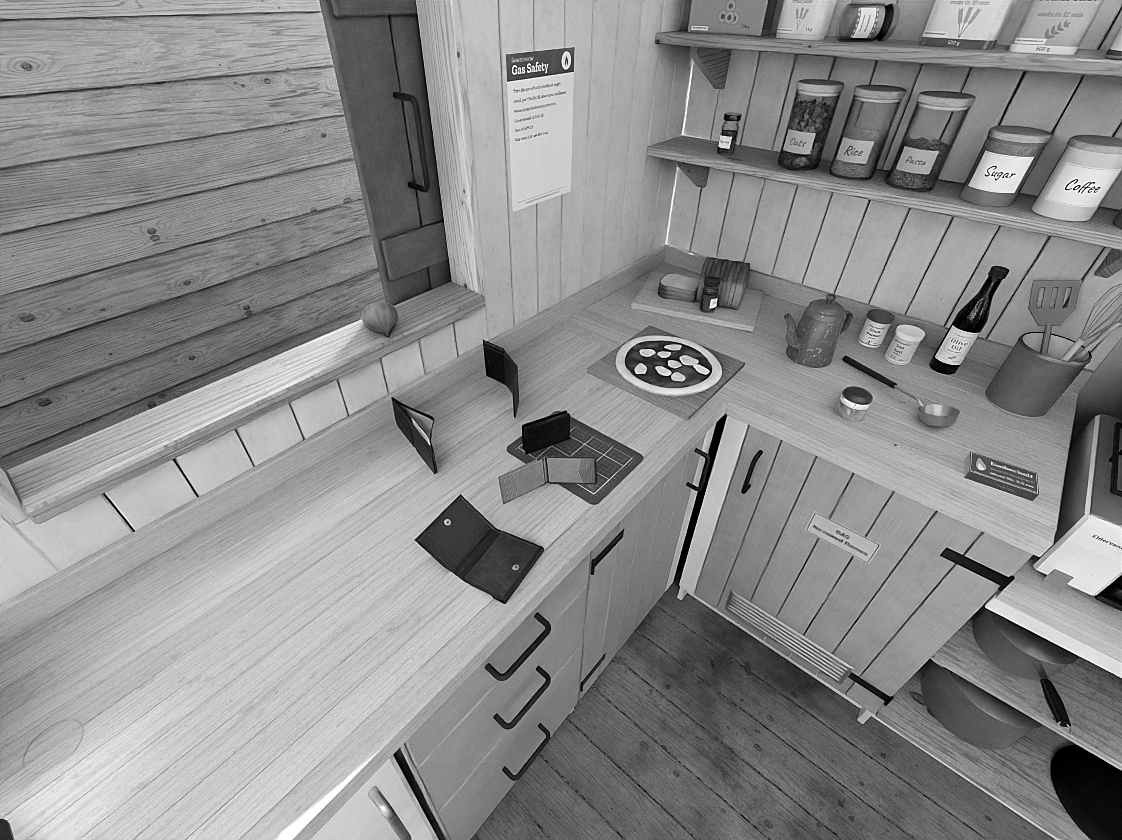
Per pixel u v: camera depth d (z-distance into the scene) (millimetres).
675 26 1356
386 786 771
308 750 668
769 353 1392
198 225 1414
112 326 1369
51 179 1169
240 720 695
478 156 1060
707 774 1423
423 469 1053
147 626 795
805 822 1344
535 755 1202
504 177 1135
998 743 1340
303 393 953
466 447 1104
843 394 1167
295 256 1644
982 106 1142
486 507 978
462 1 897
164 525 876
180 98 1277
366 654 763
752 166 1325
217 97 1330
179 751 667
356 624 799
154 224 1343
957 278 1319
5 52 1045
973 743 1370
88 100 1161
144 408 1509
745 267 1481
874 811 1363
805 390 1266
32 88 1088
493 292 1263
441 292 1216
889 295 1438
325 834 694
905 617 1223
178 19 1217
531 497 998
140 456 792
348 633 788
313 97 1495
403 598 833
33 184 1151
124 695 718
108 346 1378
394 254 1118
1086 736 1115
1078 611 998
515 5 978
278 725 690
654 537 1329
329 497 995
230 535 926
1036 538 936
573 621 1116
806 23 1148
